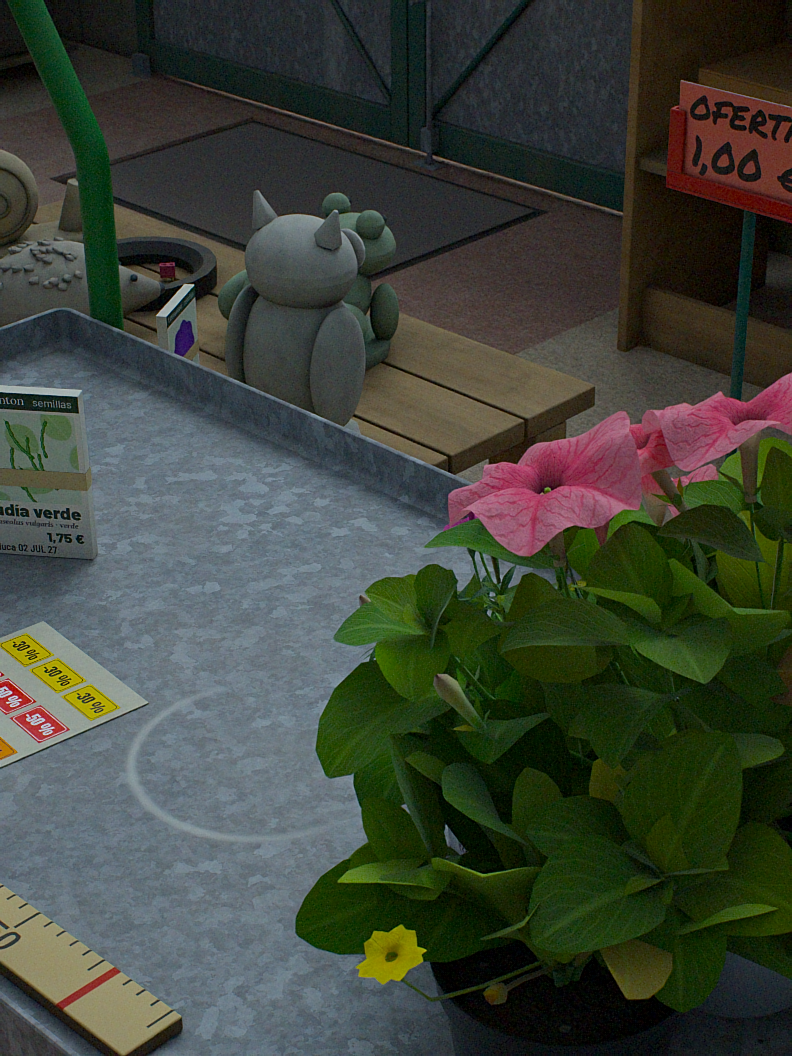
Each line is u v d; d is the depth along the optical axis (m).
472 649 0.822
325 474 1.367
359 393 1.685
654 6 2.900
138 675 1.150
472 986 0.811
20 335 1.532
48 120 4.220
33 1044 0.863
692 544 0.938
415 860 0.796
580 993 0.809
